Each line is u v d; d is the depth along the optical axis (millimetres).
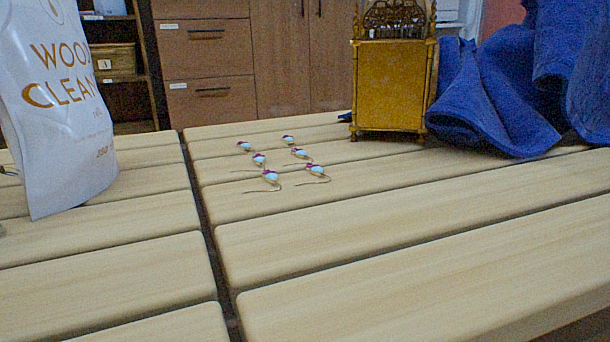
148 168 311
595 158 304
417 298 153
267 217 223
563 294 155
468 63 352
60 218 230
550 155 321
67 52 235
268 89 1910
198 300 163
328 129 416
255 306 151
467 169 291
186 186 276
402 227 208
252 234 205
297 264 179
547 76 319
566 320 161
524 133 313
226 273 178
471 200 237
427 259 179
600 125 339
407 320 142
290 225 213
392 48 326
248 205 239
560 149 329
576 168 284
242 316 148
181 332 139
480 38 2156
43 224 223
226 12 1715
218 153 345
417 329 137
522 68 347
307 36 1894
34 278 173
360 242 194
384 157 321
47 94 220
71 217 230
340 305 150
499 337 145
